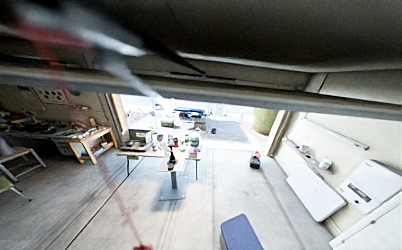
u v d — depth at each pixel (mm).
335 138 1959
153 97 369
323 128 2142
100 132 2748
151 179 2459
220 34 896
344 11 489
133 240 1557
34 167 2302
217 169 2923
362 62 1252
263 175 2892
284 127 3179
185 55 2063
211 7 563
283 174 2995
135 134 2442
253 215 2002
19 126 2331
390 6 435
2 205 1770
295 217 2041
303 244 1702
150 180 2434
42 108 2813
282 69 2508
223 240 1451
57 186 2122
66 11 123
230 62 2315
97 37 155
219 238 1668
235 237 1378
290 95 597
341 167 1838
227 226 1473
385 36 656
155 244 1543
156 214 1867
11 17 1035
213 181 2573
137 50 237
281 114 3095
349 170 1734
